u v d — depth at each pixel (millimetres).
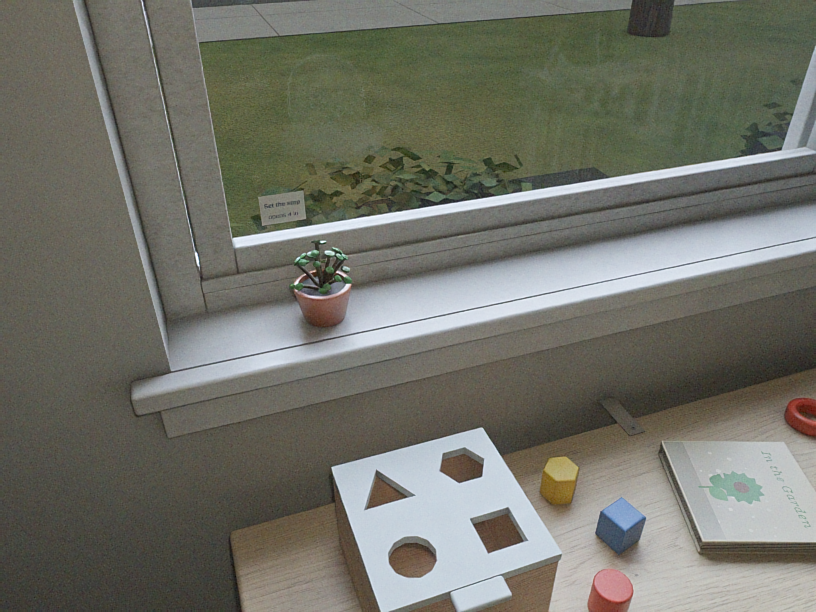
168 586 837
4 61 483
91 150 535
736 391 949
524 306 766
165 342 674
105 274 594
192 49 615
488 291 793
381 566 584
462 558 590
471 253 841
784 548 724
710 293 875
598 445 863
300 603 680
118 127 622
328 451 807
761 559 721
